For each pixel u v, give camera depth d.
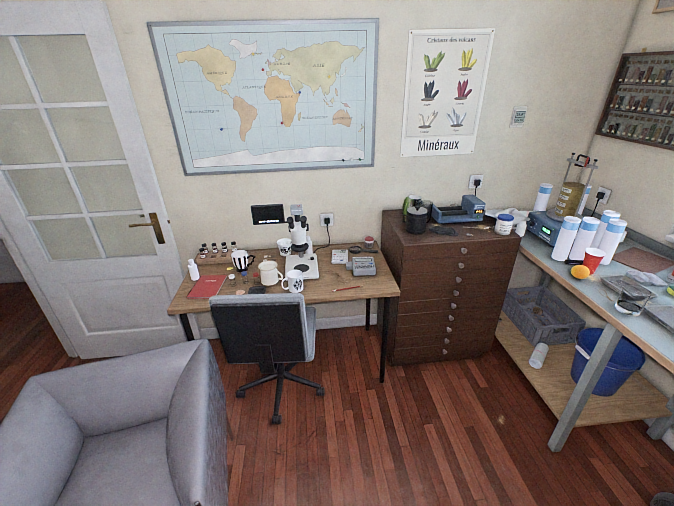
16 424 1.149
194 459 1.020
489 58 1.784
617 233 1.536
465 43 1.736
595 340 1.847
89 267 2.014
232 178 1.957
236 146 1.865
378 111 1.859
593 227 1.553
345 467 1.676
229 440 1.813
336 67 1.726
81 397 1.302
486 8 1.674
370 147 1.943
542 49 1.791
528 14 1.706
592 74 1.880
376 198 2.110
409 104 1.854
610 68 1.874
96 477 1.190
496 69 1.816
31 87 1.550
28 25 1.436
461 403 1.978
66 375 1.327
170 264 2.060
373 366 2.240
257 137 1.853
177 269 2.082
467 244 1.753
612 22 1.763
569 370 1.899
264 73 1.706
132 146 1.711
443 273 1.829
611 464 1.657
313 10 1.606
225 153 1.877
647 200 1.761
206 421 1.148
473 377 2.141
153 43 1.599
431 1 1.637
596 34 1.783
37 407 1.225
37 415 1.203
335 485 1.604
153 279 2.108
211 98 1.737
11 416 1.167
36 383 1.301
